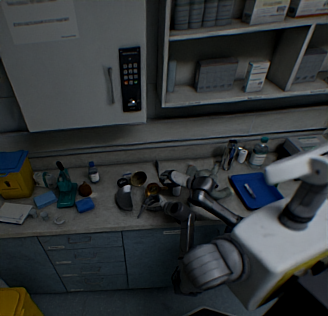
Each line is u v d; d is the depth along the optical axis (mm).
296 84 1181
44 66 984
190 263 628
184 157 1644
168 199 1395
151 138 1508
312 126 1461
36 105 1100
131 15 868
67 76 1013
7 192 1472
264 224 622
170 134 1489
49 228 1320
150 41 1167
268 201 1314
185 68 1246
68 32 902
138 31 903
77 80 1025
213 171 1276
